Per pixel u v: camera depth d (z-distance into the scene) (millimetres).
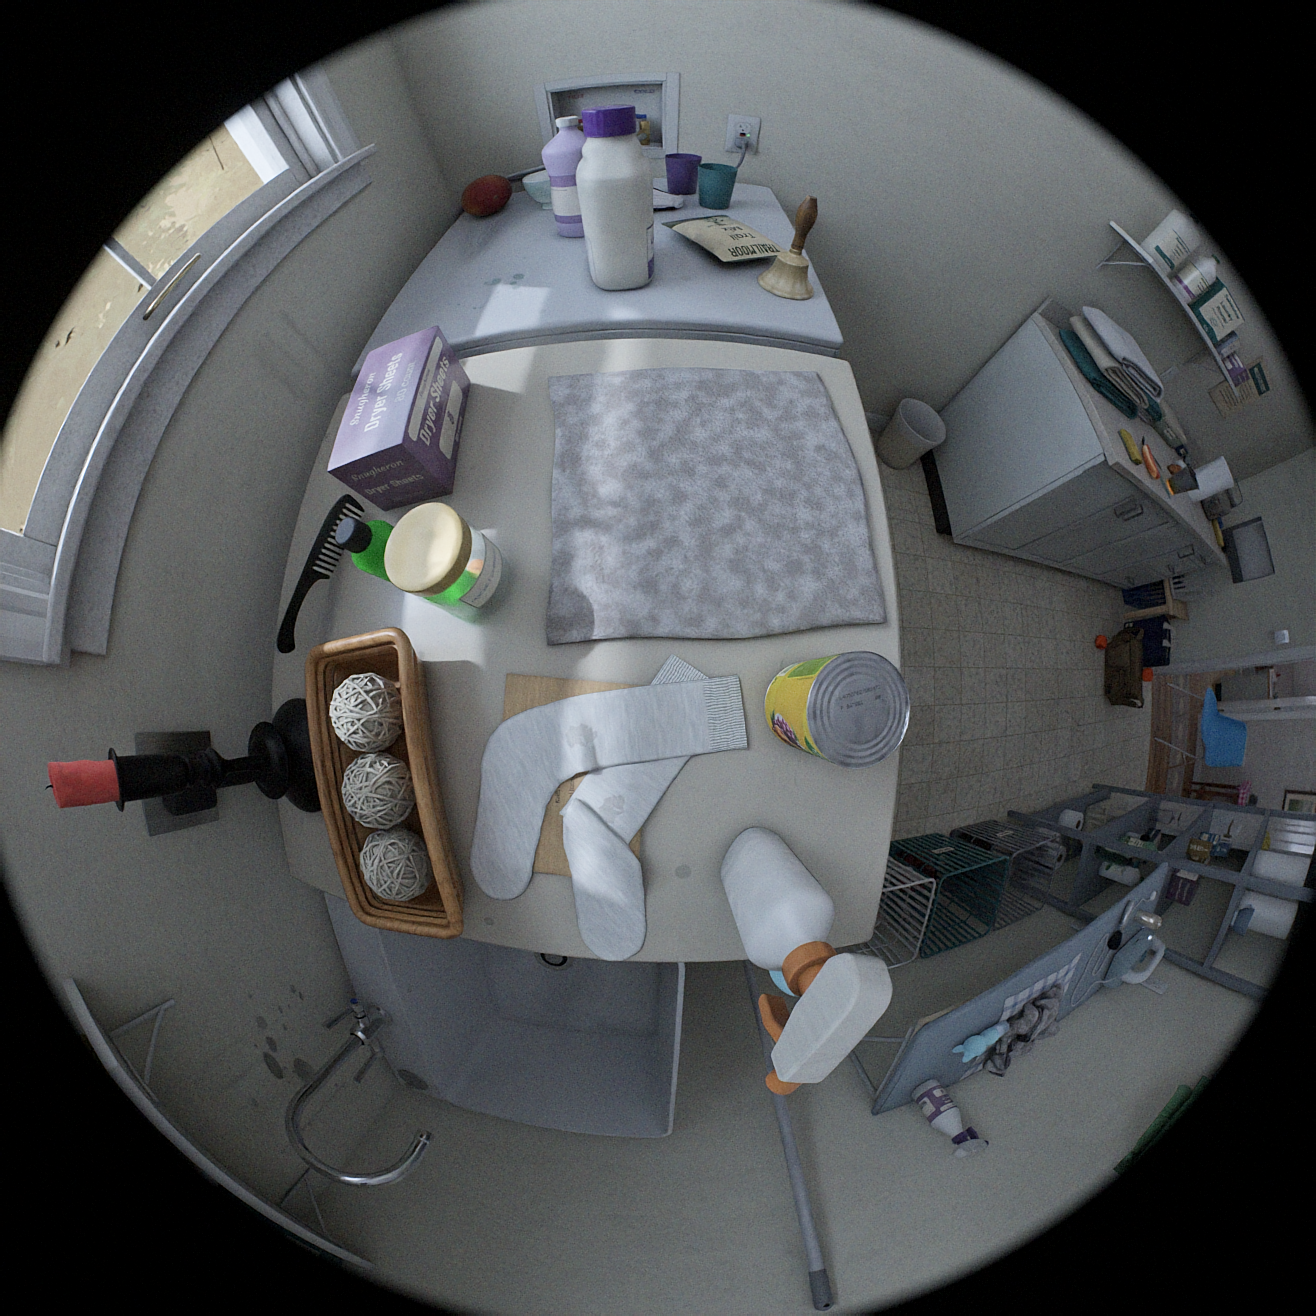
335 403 412
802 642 332
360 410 250
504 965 681
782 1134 312
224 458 238
